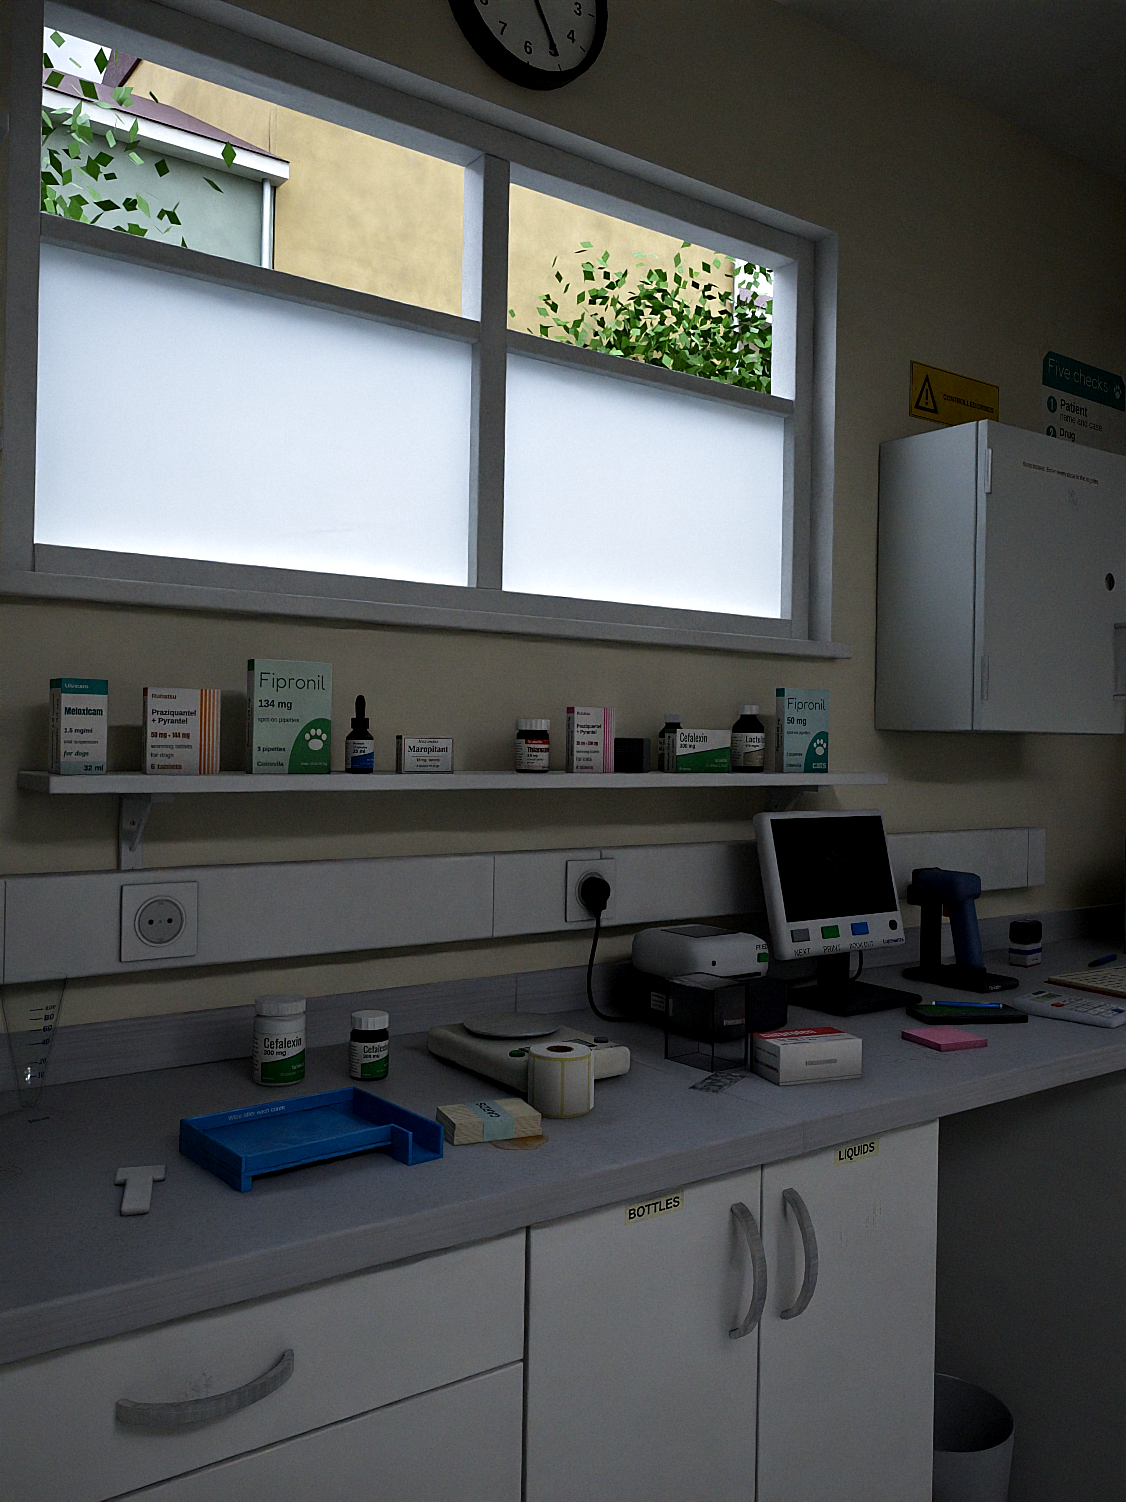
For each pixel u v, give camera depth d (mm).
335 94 1596
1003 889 2375
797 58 2022
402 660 1603
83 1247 921
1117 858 2611
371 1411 1011
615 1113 1274
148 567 1460
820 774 1866
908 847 2133
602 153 1815
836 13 2022
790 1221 1293
